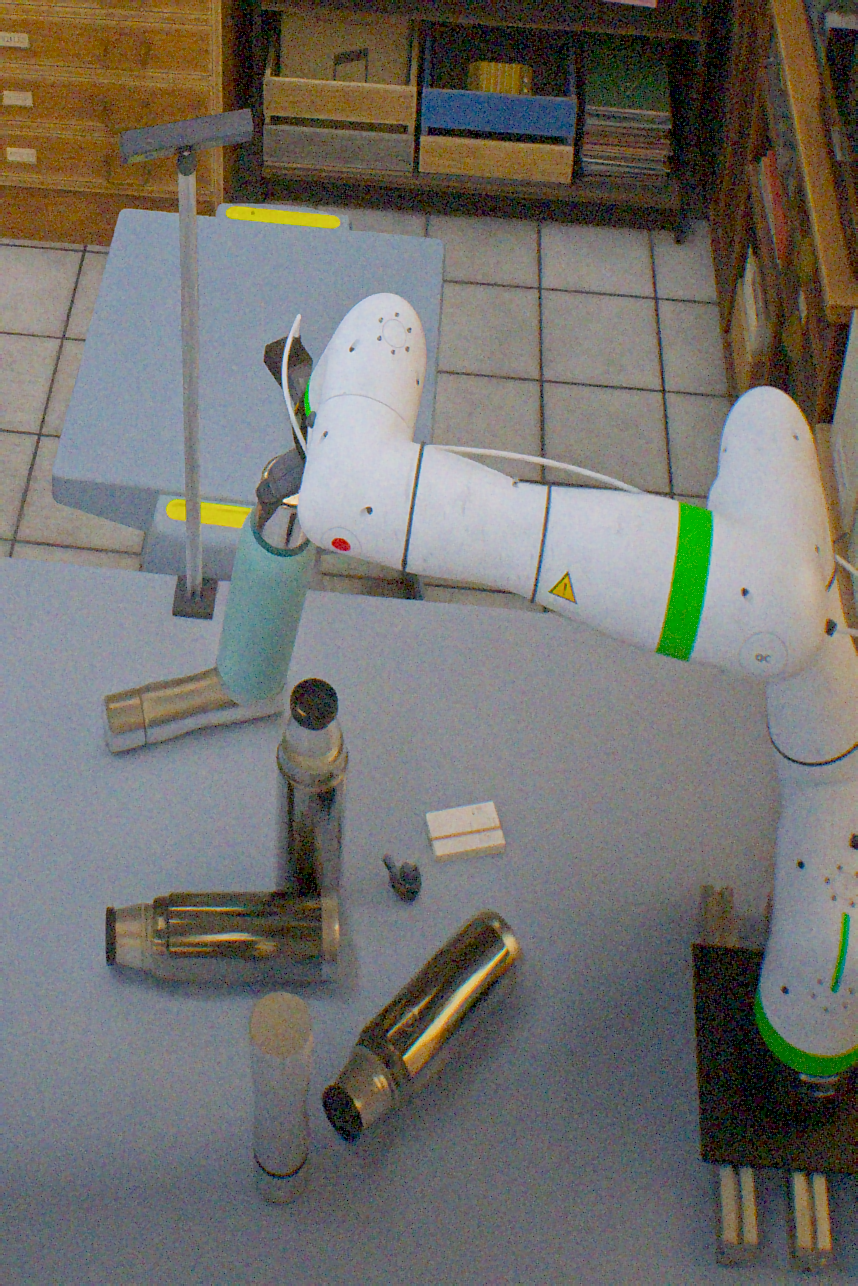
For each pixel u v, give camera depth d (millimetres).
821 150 3342
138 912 2297
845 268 3110
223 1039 2256
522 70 4634
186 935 2264
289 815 2272
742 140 4149
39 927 2385
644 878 2368
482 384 4266
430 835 2429
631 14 4299
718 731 2520
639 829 2421
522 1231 2055
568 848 2410
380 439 1895
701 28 4279
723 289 4273
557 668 2619
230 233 3393
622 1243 2033
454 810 2450
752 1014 2105
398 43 4670
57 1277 2058
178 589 2755
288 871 2322
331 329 3195
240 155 4903
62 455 3025
